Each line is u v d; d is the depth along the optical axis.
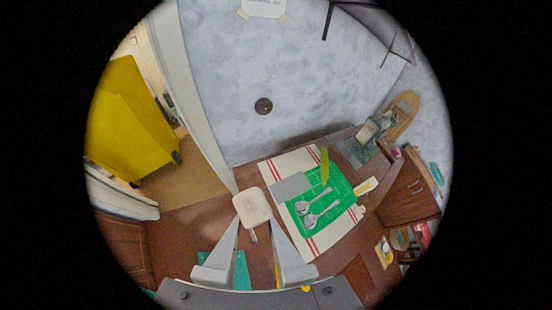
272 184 0.406
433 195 0.348
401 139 0.783
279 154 0.487
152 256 0.569
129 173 0.738
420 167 0.488
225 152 0.537
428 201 0.386
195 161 1.278
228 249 0.080
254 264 0.732
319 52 0.304
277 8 0.160
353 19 0.196
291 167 0.453
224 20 0.155
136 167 0.767
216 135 0.434
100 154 0.405
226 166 0.613
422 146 0.562
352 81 0.479
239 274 0.658
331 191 0.397
